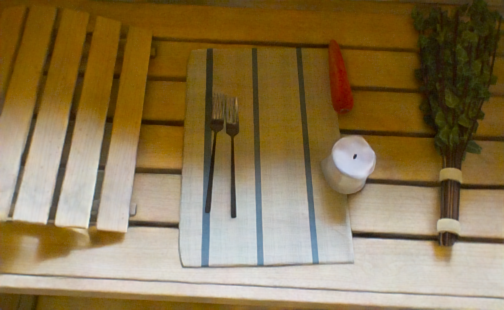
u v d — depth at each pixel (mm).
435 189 695
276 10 840
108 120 750
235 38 812
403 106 757
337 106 719
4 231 657
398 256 651
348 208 680
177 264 641
